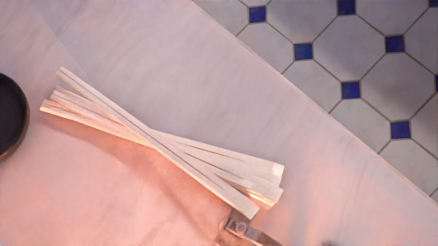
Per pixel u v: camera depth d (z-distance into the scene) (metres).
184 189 1.041
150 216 1.038
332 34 1.943
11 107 1.096
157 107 1.075
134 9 1.117
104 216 1.046
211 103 1.067
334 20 1.952
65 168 1.070
